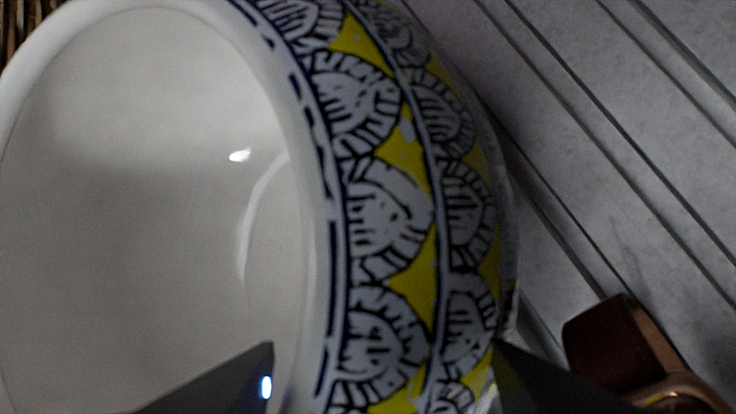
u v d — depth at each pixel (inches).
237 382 4.28
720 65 7.31
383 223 4.44
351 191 4.42
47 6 9.52
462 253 4.81
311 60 4.71
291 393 4.36
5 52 8.76
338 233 4.35
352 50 4.87
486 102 8.92
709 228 7.30
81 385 8.76
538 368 4.44
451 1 9.30
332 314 4.32
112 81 8.80
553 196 8.78
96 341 9.36
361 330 4.36
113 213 9.92
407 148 4.68
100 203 9.74
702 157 7.37
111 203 9.87
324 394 4.36
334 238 4.34
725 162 7.24
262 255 10.57
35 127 8.19
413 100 4.92
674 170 7.53
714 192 7.28
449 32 9.29
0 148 7.22
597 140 8.49
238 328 10.40
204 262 10.66
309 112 4.53
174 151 10.16
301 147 4.44
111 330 9.62
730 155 7.21
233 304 10.56
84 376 8.89
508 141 9.18
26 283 8.61
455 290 4.74
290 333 10.16
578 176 8.16
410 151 4.68
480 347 5.07
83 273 9.54
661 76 7.66
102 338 9.45
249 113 10.01
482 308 5.02
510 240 5.56
